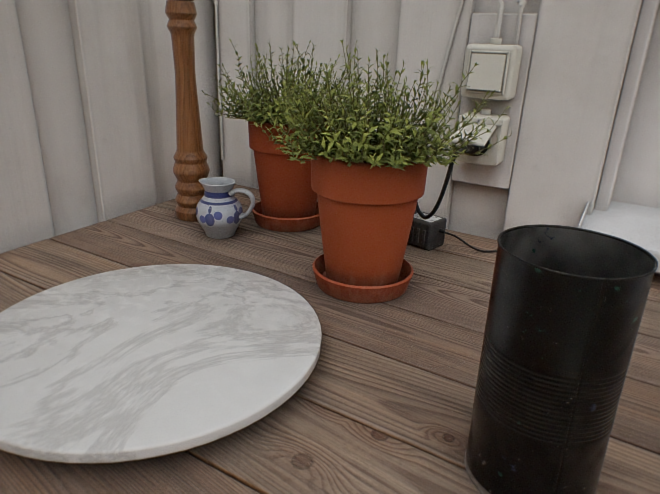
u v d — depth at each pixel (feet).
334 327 2.178
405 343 2.083
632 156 2.922
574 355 1.168
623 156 2.943
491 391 1.327
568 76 2.786
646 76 2.787
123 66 3.295
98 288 2.196
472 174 3.196
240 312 2.048
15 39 2.748
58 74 3.043
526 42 2.842
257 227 3.253
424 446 1.567
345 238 2.297
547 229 1.404
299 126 2.188
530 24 2.808
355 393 1.784
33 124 2.912
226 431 1.474
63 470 1.445
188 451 1.527
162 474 1.439
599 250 1.368
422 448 1.564
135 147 3.495
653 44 2.735
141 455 1.389
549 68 2.821
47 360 1.721
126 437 1.412
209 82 4.018
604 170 2.891
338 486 1.419
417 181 2.222
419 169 2.206
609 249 1.349
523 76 2.896
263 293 2.202
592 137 2.810
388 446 1.562
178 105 3.109
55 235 3.237
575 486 1.303
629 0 2.566
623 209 2.947
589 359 1.167
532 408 1.246
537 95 2.887
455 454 1.542
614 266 1.344
